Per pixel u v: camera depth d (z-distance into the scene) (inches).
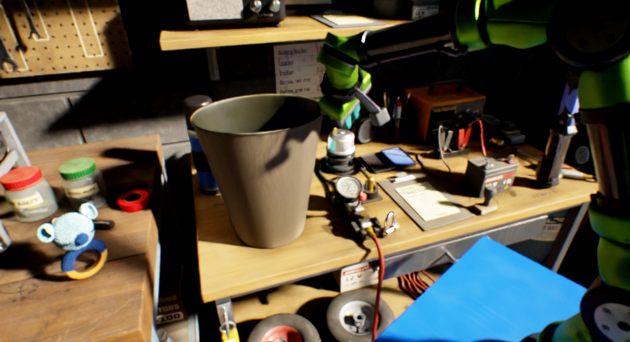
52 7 35.64
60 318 22.55
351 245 32.53
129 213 31.53
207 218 35.89
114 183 35.60
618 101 13.18
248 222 30.43
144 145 42.52
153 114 44.81
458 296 26.83
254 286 29.44
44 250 27.67
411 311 25.74
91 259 26.85
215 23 35.86
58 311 22.98
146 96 43.50
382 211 36.73
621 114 13.21
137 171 37.52
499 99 62.46
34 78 38.90
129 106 43.44
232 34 34.78
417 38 17.33
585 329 17.06
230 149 26.17
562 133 36.13
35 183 29.80
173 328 50.25
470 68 57.15
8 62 35.33
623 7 12.00
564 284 27.75
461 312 25.65
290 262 30.79
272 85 47.94
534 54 55.63
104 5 36.92
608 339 15.85
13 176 29.39
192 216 53.97
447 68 55.72
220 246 32.49
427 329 24.52
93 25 37.46
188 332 49.72
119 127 44.26
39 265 26.35
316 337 46.60
